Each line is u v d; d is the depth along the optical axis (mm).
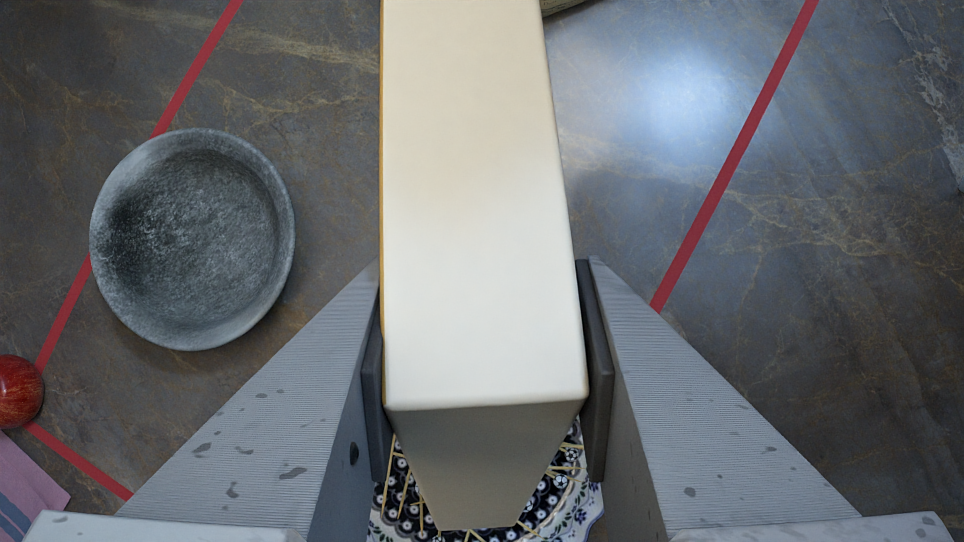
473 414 104
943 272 687
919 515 61
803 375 687
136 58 734
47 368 717
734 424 81
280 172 720
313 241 714
